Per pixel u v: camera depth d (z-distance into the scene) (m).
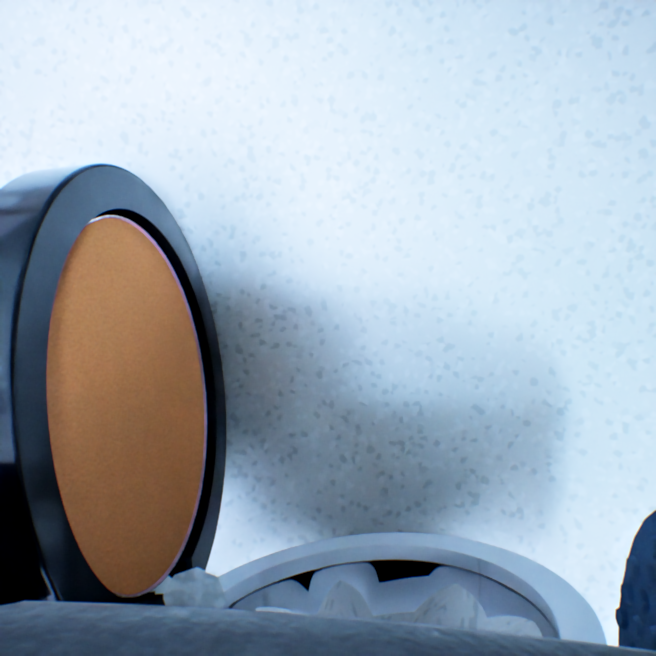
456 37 0.140
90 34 0.150
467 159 0.142
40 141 0.154
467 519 0.150
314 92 0.145
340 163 0.146
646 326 0.141
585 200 0.140
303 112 0.146
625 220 0.139
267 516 0.157
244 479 0.156
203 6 0.146
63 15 0.150
